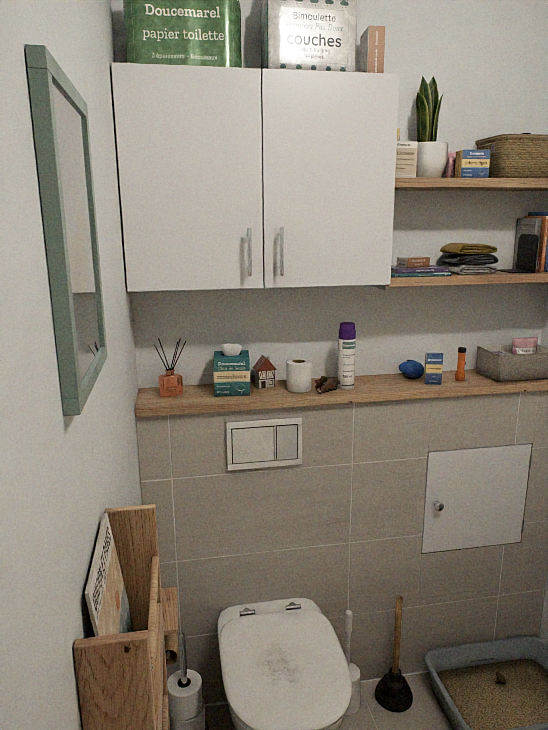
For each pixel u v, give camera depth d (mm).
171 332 1862
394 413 1860
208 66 1487
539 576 2141
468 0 1772
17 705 439
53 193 603
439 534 2011
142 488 1767
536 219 1865
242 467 1796
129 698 677
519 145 1723
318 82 1546
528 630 2198
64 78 669
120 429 1278
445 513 1993
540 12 1821
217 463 1791
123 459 1309
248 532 1872
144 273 1588
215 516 1836
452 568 2059
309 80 1540
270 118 1546
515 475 2007
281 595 1956
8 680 421
